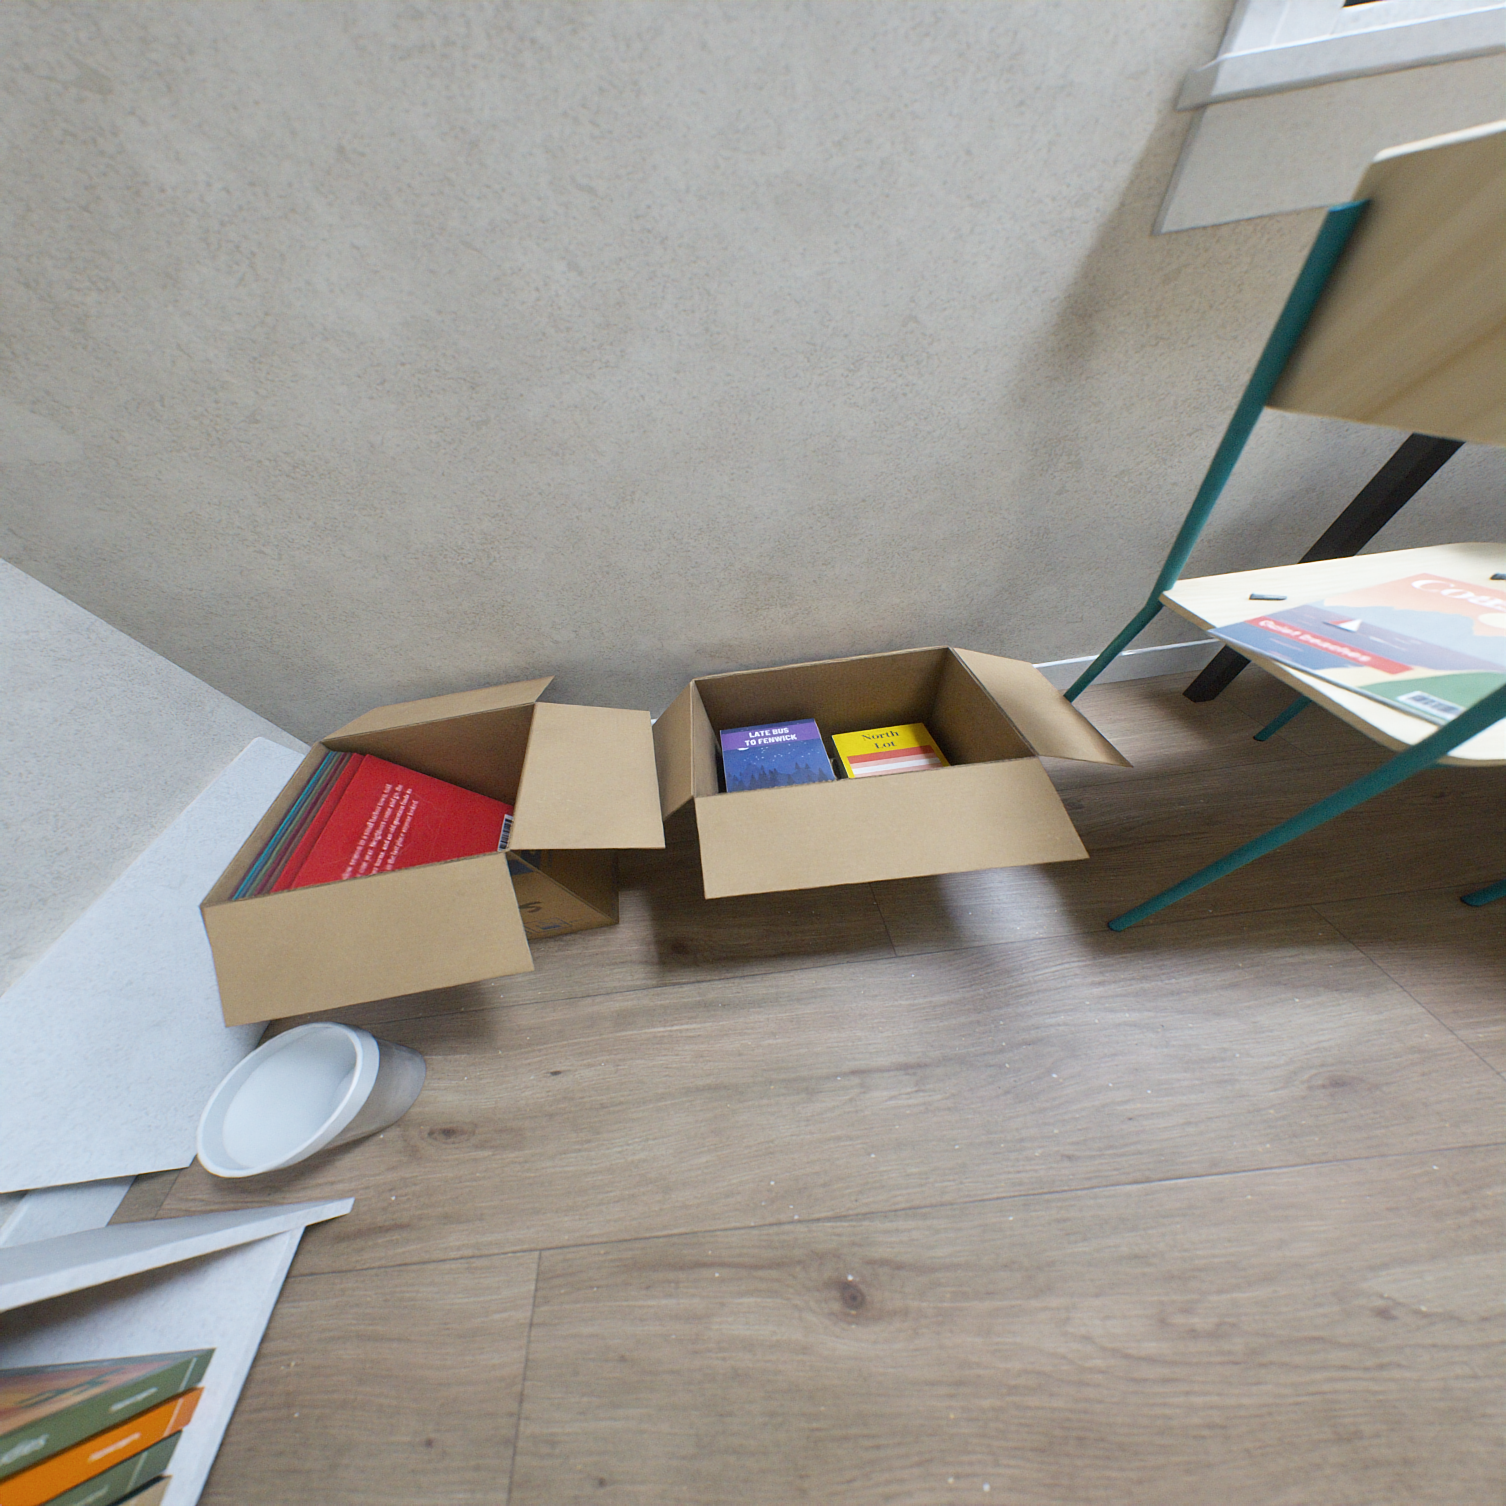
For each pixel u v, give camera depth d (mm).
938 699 866
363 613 766
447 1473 424
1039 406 616
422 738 777
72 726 671
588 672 918
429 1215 555
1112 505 740
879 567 790
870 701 871
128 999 631
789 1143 562
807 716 895
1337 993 602
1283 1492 370
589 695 970
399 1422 448
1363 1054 556
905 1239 494
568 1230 530
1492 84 427
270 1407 465
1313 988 609
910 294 514
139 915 671
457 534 677
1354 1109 523
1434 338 310
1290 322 369
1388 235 317
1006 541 773
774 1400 431
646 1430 428
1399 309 322
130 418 536
